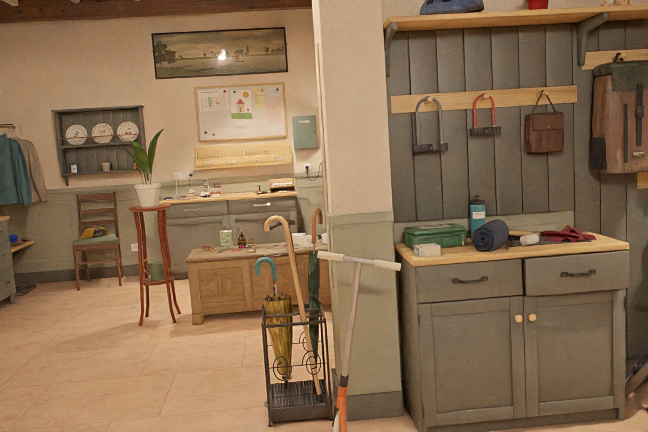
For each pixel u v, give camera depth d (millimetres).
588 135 3055
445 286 2661
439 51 2948
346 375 2709
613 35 3010
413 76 2951
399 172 2996
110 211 6603
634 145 2873
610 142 2871
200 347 4225
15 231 6634
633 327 3188
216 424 3047
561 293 2672
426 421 2722
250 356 3985
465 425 2793
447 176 3018
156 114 6622
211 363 3902
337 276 2923
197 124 6650
